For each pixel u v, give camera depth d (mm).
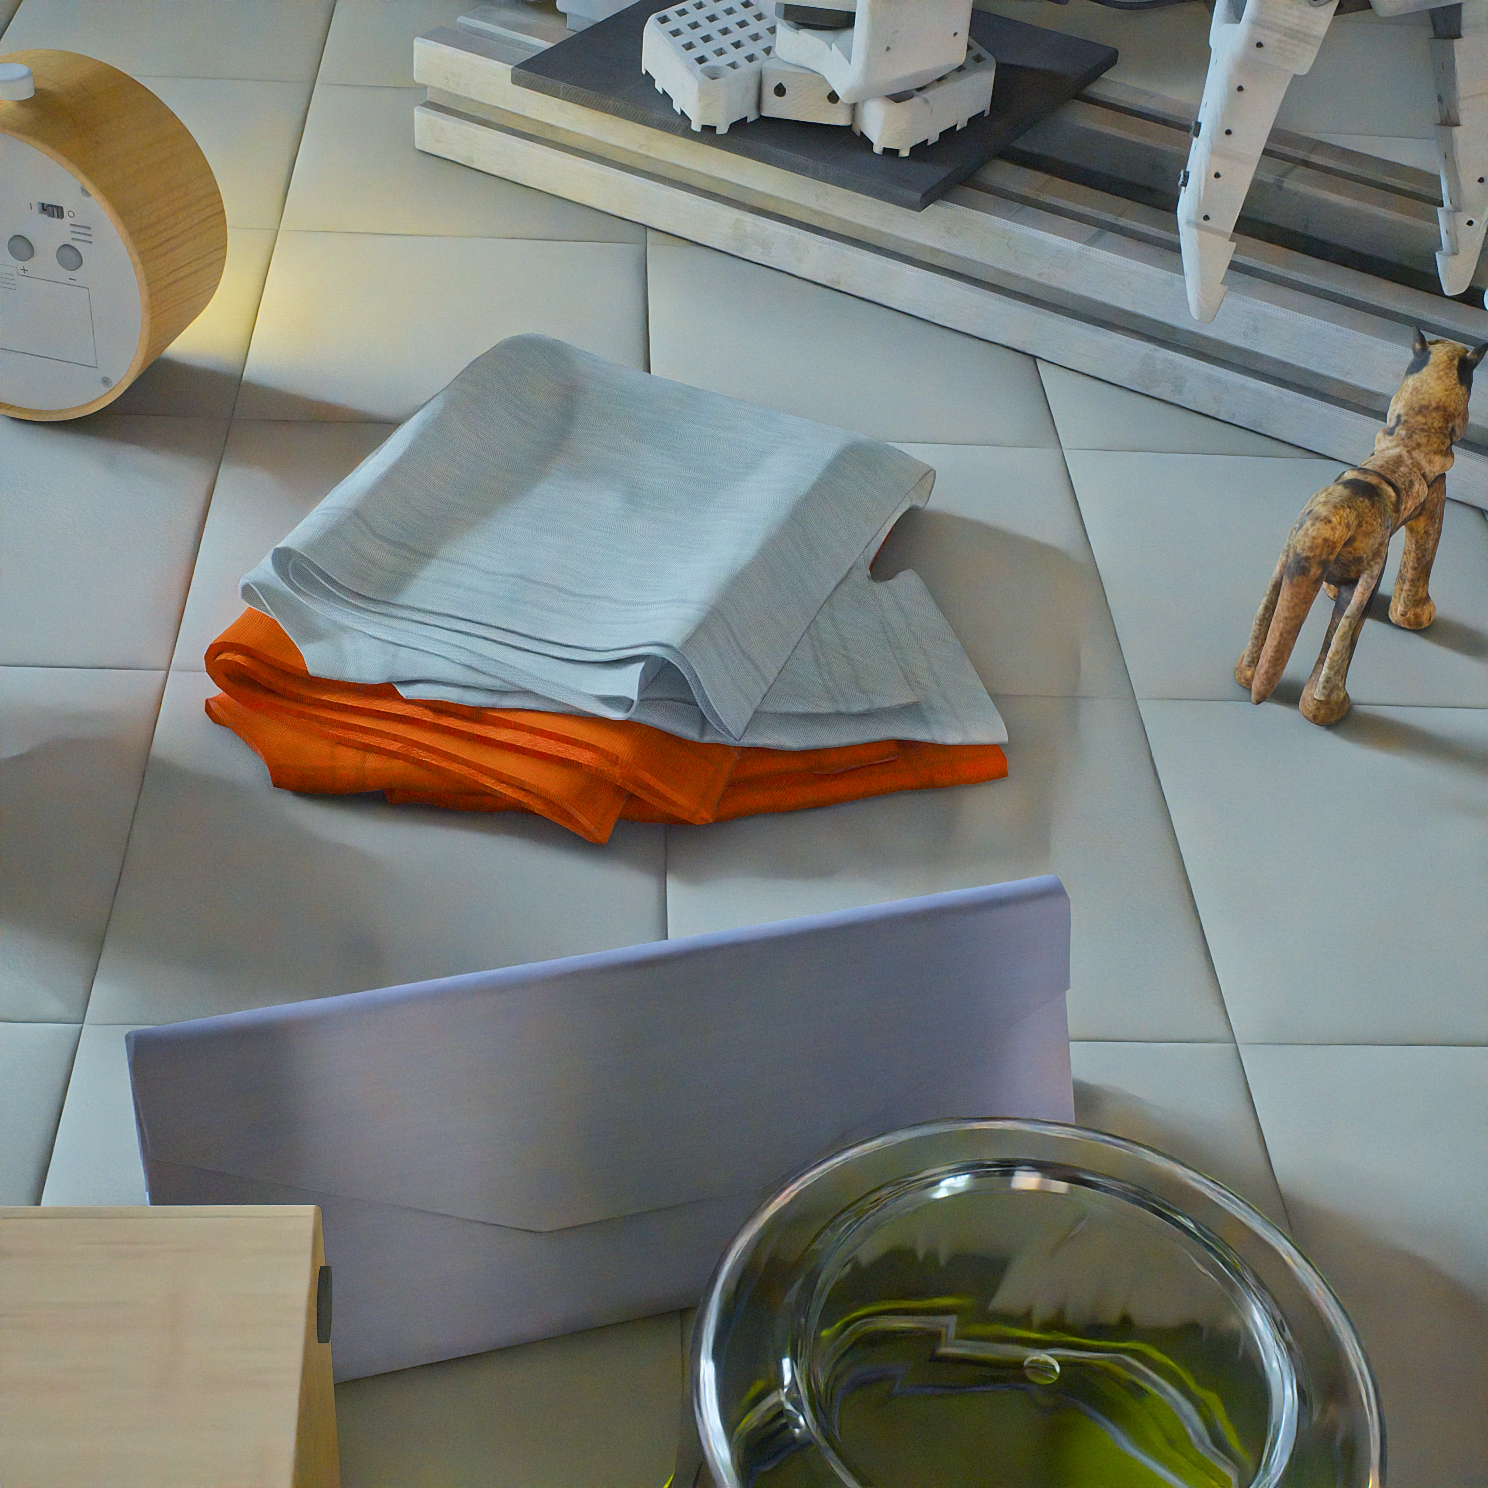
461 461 573
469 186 764
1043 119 746
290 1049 374
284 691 523
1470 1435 403
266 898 489
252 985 468
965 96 706
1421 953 501
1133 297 667
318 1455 316
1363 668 583
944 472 643
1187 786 541
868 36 650
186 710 536
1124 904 507
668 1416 395
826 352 692
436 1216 389
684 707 521
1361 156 734
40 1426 287
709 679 515
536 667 517
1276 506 642
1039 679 570
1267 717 564
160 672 547
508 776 505
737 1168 400
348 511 544
